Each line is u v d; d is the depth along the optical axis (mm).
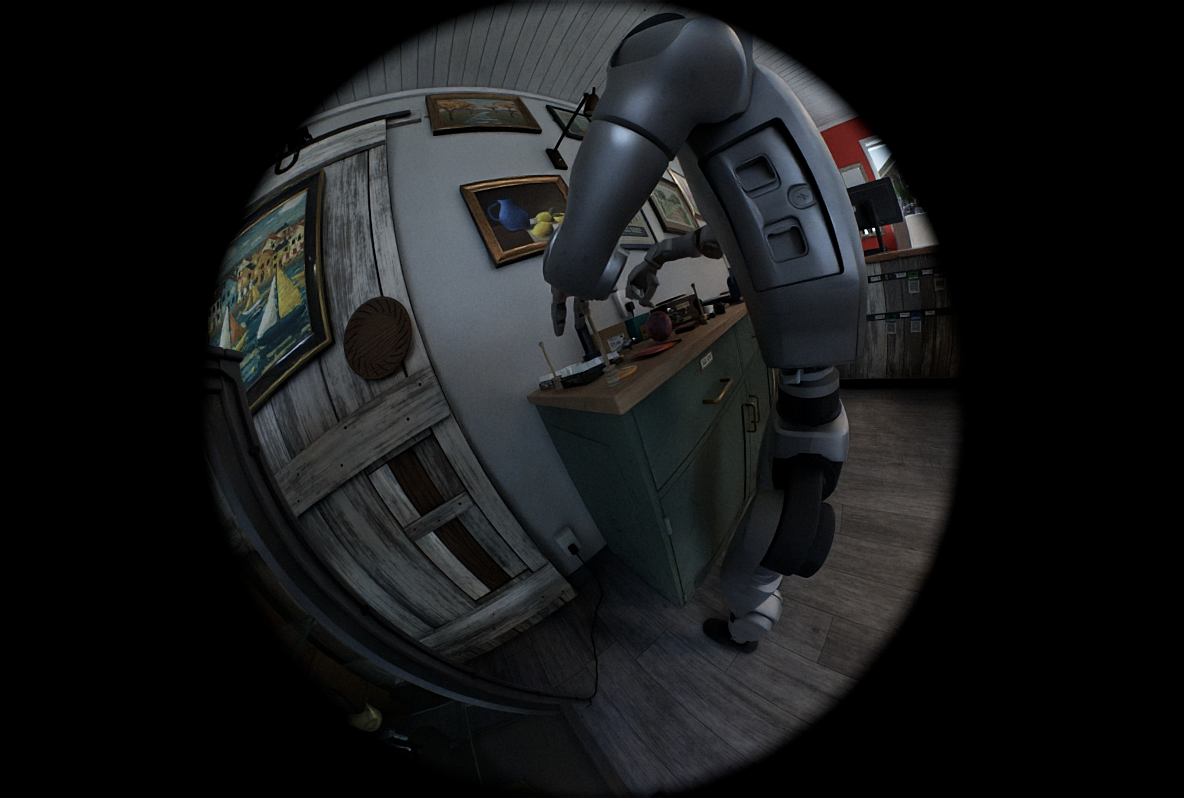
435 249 469
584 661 422
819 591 239
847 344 82
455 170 442
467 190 469
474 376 568
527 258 633
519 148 556
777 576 144
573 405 354
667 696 230
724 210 113
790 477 154
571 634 542
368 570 311
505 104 445
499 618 506
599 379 369
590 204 105
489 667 413
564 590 647
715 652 298
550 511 697
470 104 356
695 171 100
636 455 290
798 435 152
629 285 551
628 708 227
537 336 666
